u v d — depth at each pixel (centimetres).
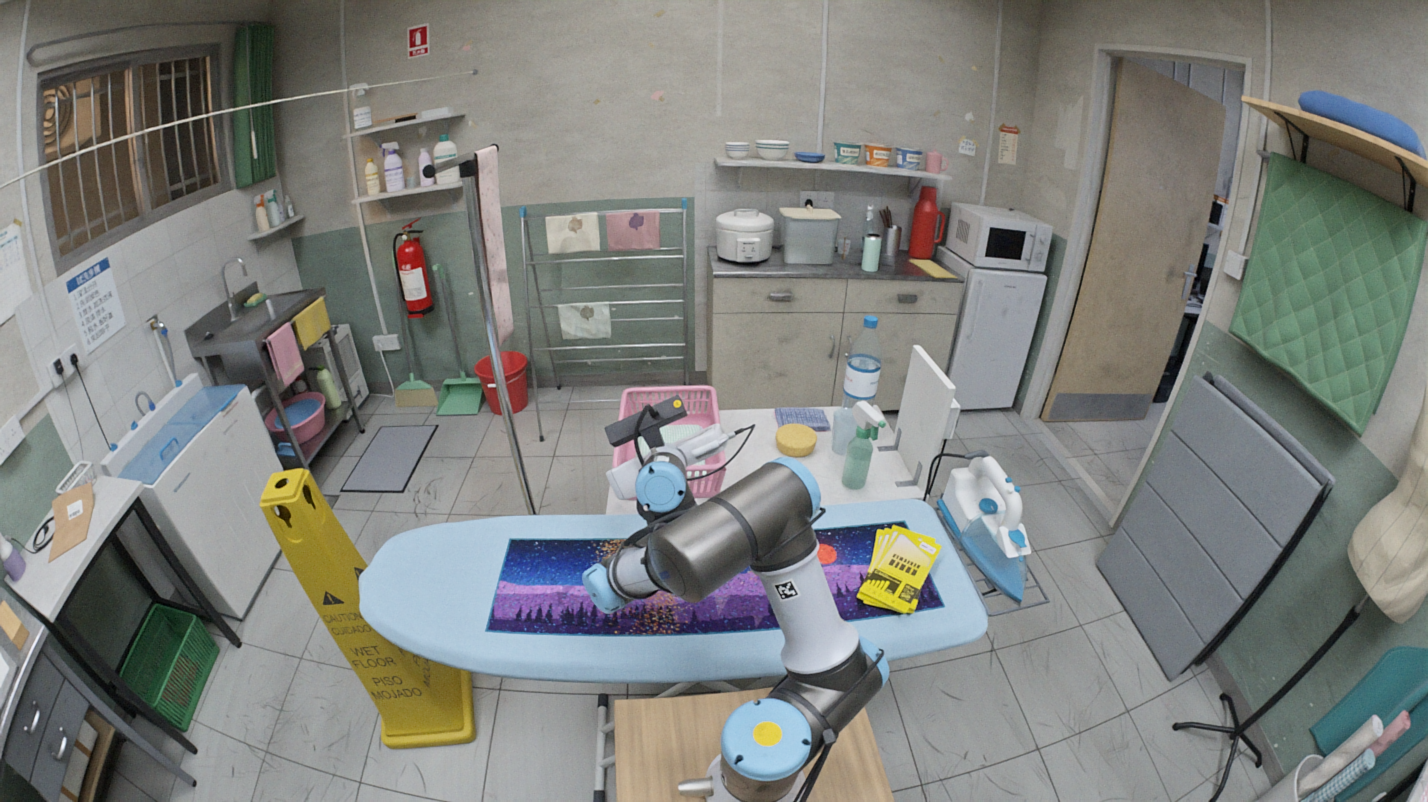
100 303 99.0
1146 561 150.0
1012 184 254.2
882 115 233.4
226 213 172.9
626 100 222.0
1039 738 121.2
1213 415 123.4
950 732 128.5
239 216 183.3
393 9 179.6
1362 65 44.3
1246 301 116.3
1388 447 61.8
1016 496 83.2
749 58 216.0
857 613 80.6
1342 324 75.7
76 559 60.9
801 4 202.9
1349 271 70.5
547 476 230.3
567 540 93.5
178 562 106.1
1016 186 254.8
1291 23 66.2
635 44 208.3
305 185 217.4
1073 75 193.2
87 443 93.1
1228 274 128.9
